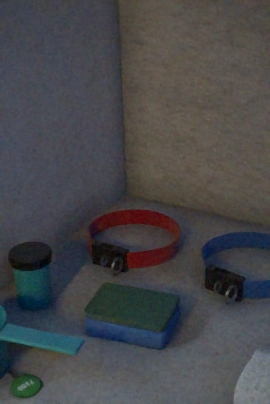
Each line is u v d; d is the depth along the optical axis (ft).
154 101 3.359
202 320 2.697
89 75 3.151
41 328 2.681
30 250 2.746
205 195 3.439
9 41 2.647
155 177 3.543
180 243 3.210
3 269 2.904
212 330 2.642
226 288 2.810
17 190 2.873
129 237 3.271
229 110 3.183
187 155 3.394
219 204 3.420
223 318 2.705
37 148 2.930
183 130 3.346
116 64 3.327
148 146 3.485
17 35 2.679
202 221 3.388
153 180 3.557
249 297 2.797
